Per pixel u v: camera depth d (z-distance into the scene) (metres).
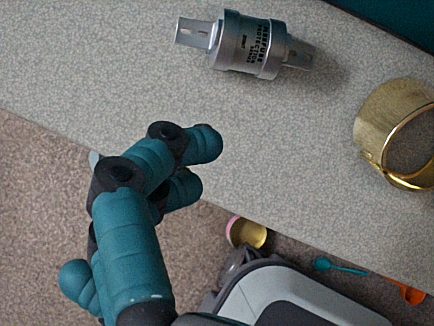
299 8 0.260
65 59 0.243
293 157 0.262
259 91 0.258
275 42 0.229
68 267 0.150
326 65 0.263
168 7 0.250
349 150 0.267
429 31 0.243
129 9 0.247
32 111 0.242
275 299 0.966
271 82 0.259
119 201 0.125
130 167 0.135
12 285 1.128
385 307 1.272
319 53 0.263
